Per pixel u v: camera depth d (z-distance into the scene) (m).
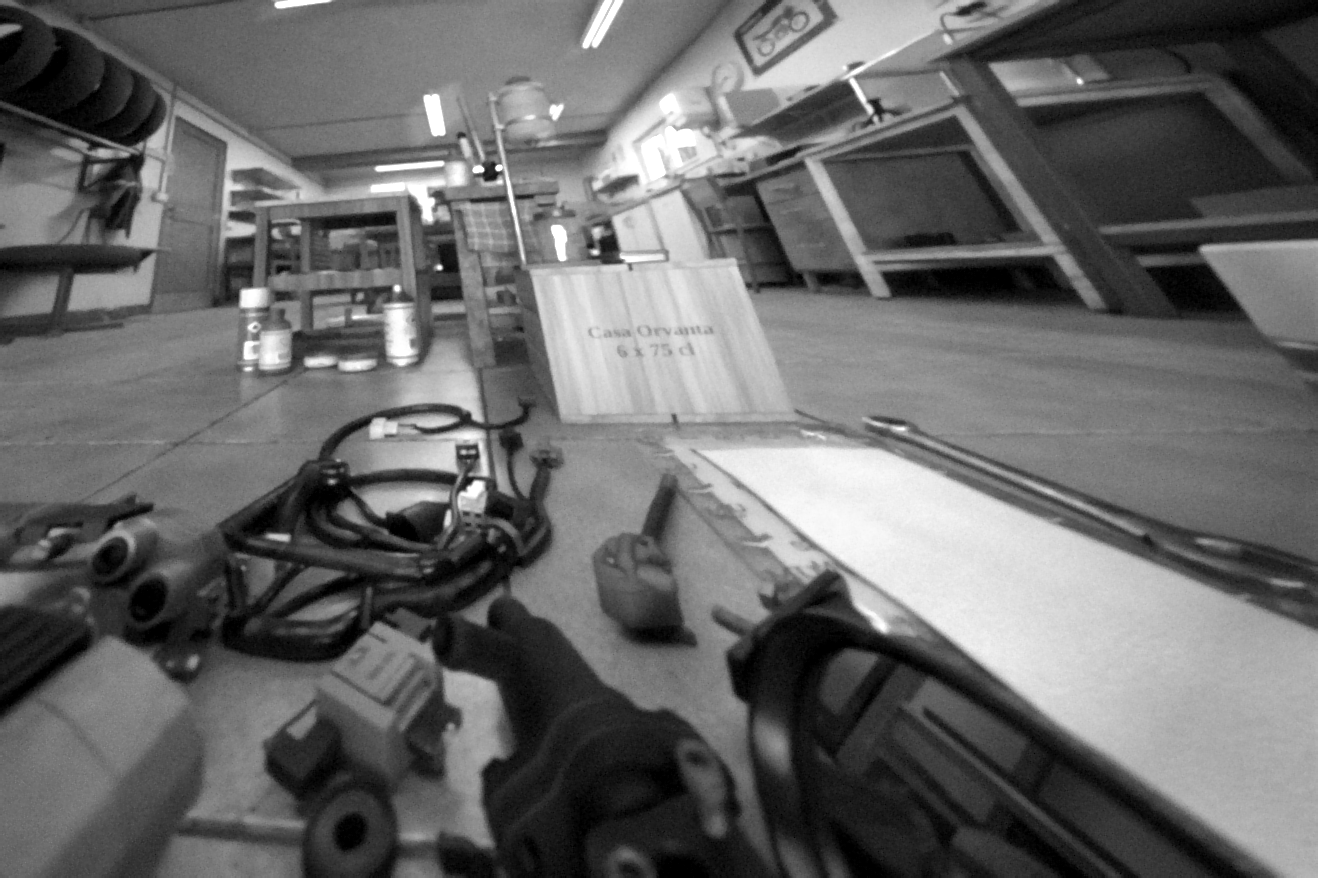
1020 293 1.503
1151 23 1.066
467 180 0.980
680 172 3.983
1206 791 0.128
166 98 3.587
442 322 1.465
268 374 0.806
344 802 0.134
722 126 3.279
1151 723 0.146
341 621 0.201
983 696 0.096
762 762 0.123
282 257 4.739
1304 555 0.224
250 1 2.764
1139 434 0.372
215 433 0.503
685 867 0.105
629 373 0.479
